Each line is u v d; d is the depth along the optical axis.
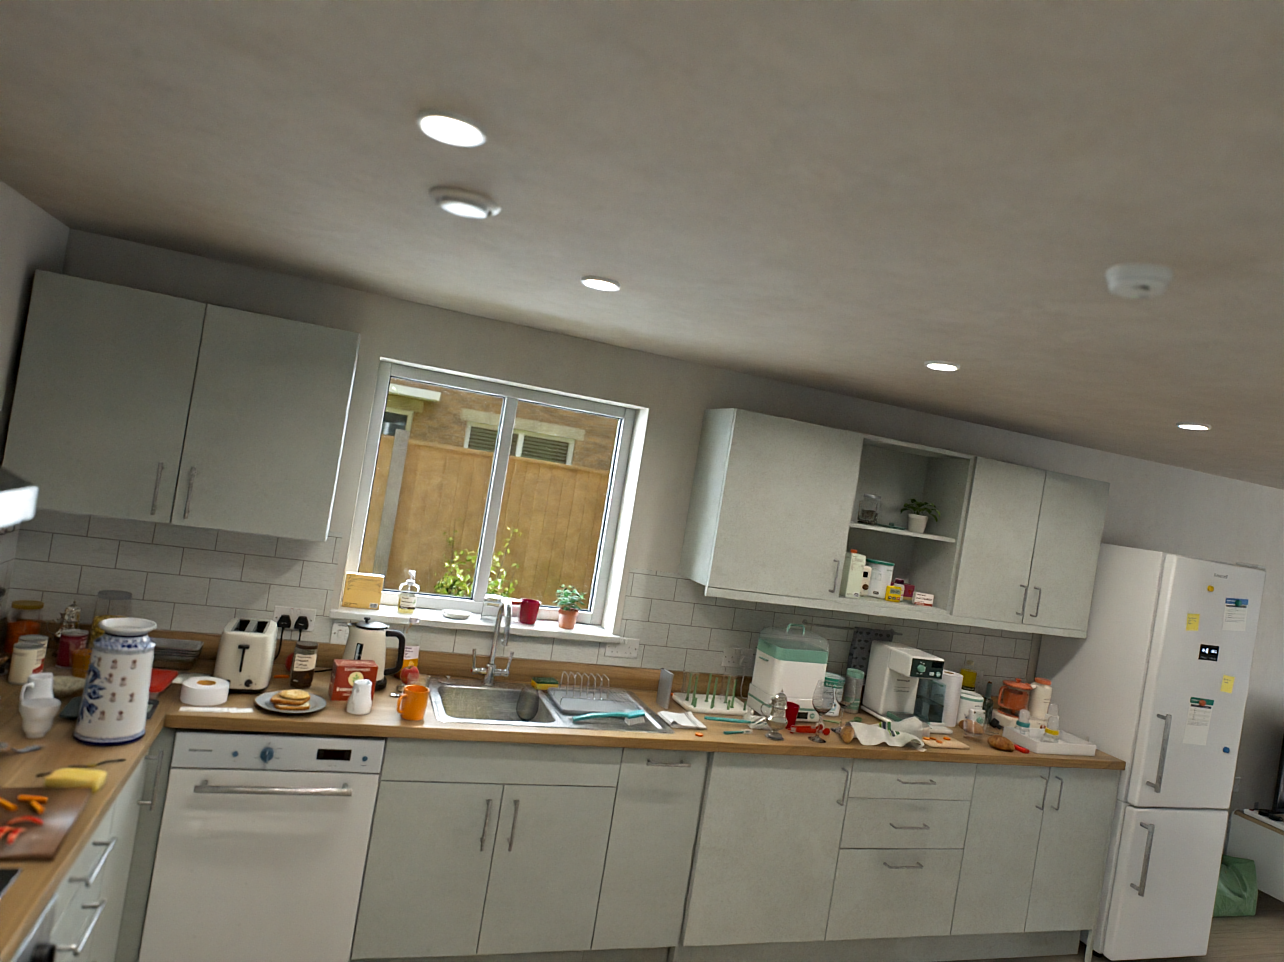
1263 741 4.817
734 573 3.290
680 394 3.523
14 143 1.857
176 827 2.413
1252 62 0.831
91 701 2.102
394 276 2.696
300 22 1.072
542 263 2.182
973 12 0.823
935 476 3.866
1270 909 4.545
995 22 0.834
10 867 1.525
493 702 3.162
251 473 2.698
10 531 2.522
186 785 2.416
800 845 3.120
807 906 3.142
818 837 3.144
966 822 3.373
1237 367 2.085
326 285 3.044
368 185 1.738
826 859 3.161
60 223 2.692
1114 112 0.968
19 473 2.489
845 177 1.287
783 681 3.362
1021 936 3.588
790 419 3.341
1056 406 3.139
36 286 2.481
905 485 3.900
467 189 1.656
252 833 2.481
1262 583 3.801
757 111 1.113
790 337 2.638
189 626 2.944
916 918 3.313
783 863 3.099
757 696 3.438
